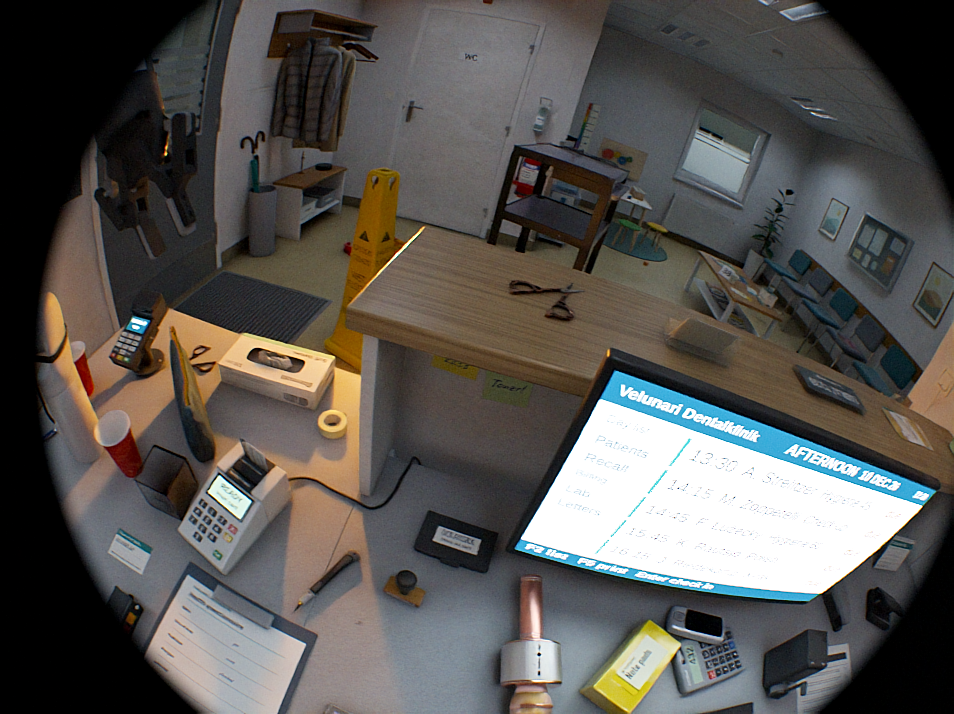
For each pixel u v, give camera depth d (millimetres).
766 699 437
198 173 1760
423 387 684
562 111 2971
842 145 3760
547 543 474
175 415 628
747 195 5184
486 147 3215
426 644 477
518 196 3269
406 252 577
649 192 5444
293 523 566
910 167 2496
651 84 4542
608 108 4851
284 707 328
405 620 499
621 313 594
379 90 2987
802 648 429
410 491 685
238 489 509
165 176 233
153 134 210
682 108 4655
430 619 511
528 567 623
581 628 548
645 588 626
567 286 607
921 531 719
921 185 2360
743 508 381
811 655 404
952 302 2012
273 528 545
